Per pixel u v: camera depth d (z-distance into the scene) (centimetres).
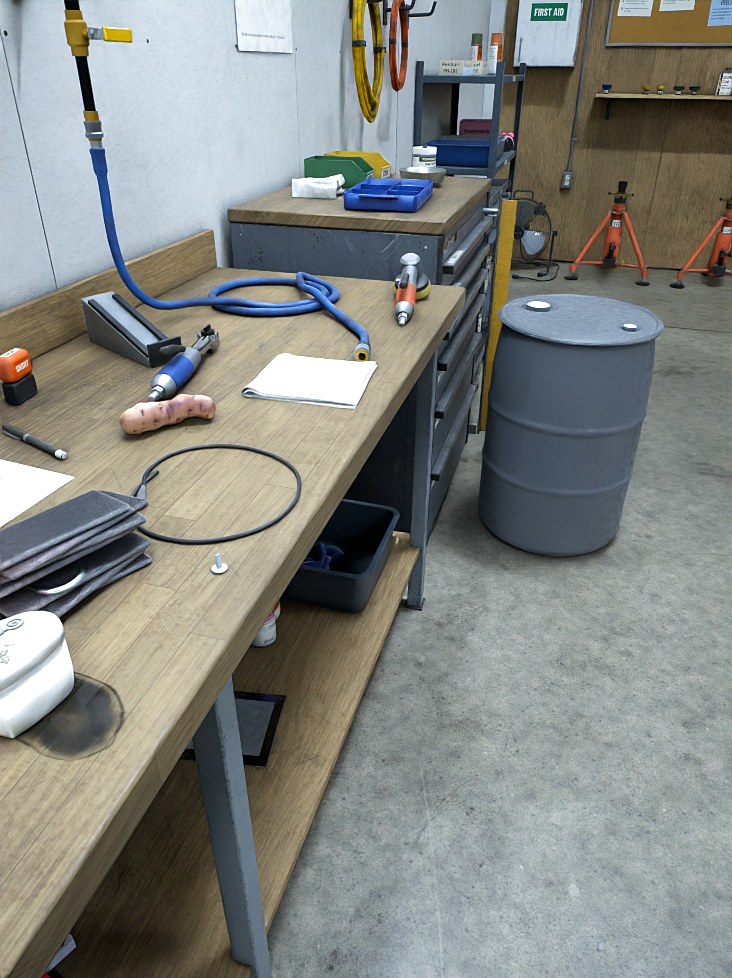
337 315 140.1
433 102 381.8
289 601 174.9
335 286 163.3
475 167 356.8
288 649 160.5
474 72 362.0
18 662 51.6
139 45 139.6
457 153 356.4
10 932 41.5
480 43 398.5
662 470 277.5
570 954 125.9
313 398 106.3
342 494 90.4
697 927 130.0
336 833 145.7
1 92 109.6
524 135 534.2
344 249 176.3
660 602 209.1
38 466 89.7
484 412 273.1
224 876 92.7
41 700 54.1
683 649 192.2
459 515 249.1
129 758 52.0
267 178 203.3
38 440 93.6
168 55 149.2
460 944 127.3
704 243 495.8
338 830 146.3
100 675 59.1
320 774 132.3
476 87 497.7
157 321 140.5
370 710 173.6
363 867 139.5
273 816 124.8
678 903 133.7
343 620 169.0
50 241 124.7
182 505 81.9
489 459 226.2
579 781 156.6
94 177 133.1
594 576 219.6
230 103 176.8
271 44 192.2
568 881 137.3
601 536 224.3
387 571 185.5
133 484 86.0
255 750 136.3
